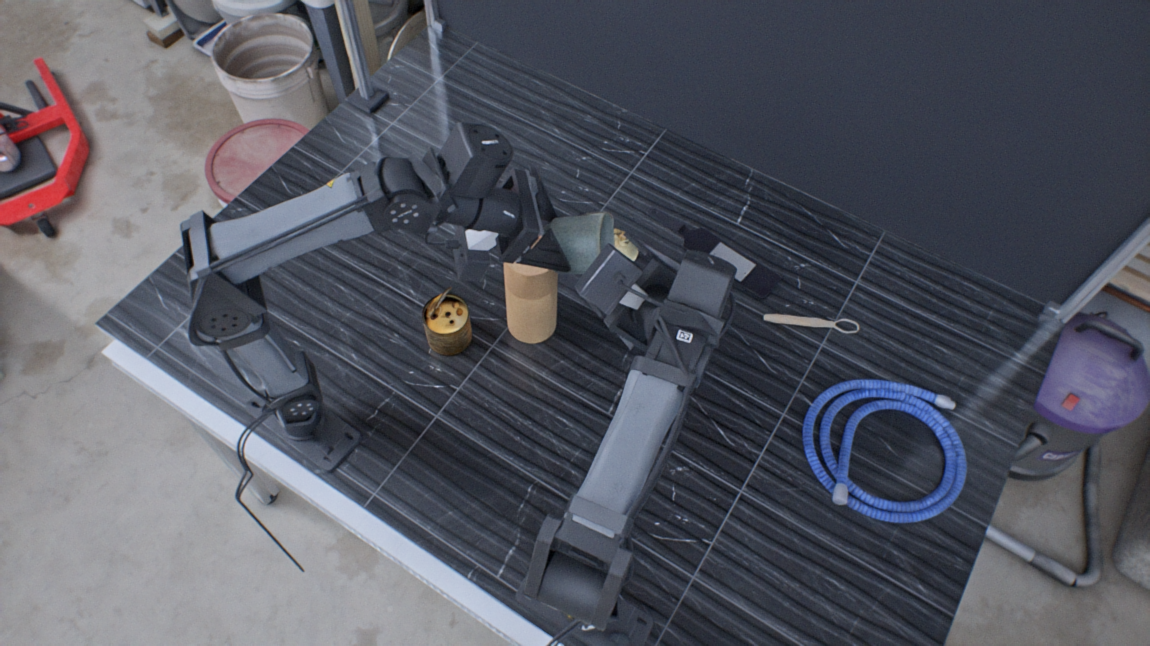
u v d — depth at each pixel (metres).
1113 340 1.861
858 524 1.237
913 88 1.287
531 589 0.808
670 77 1.551
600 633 1.140
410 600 2.012
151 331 1.391
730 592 1.182
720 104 1.531
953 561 1.211
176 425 2.243
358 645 1.956
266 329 1.031
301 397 1.181
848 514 1.245
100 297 2.455
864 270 1.483
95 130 2.806
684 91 1.557
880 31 1.248
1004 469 1.287
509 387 1.348
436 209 0.942
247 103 2.520
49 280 2.483
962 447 1.292
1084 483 2.185
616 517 0.756
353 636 1.967
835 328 1.418
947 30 1.189
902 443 1.308
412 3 3.091
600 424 1.316
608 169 1.599
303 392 1.171
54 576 2.028
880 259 1.496
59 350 2.359
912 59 1.252
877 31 1.251
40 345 2.366
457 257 1.095
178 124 2.827
